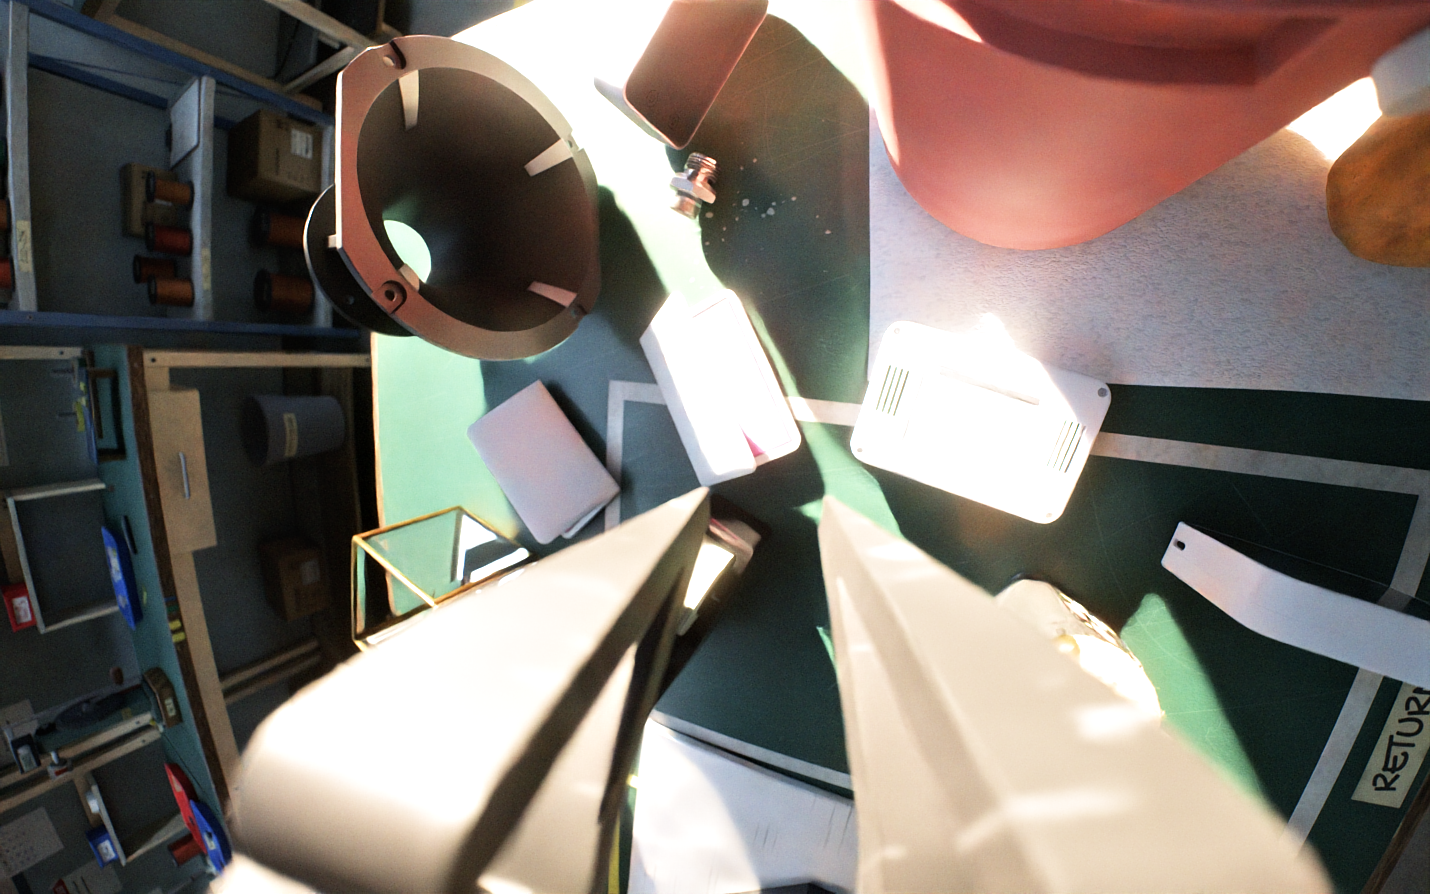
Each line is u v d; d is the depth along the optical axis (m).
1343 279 0.150
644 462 0.302
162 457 0.963
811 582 0.267
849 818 0.264
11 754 1.022
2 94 0.818
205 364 1.047
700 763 0.304
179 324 1.119
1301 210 0.153
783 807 0.282
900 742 0.058
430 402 0.384
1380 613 0.110
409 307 0.192
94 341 1.116
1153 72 0.060
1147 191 0.118
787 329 0.257
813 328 0.251
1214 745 0.186
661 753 0.317
